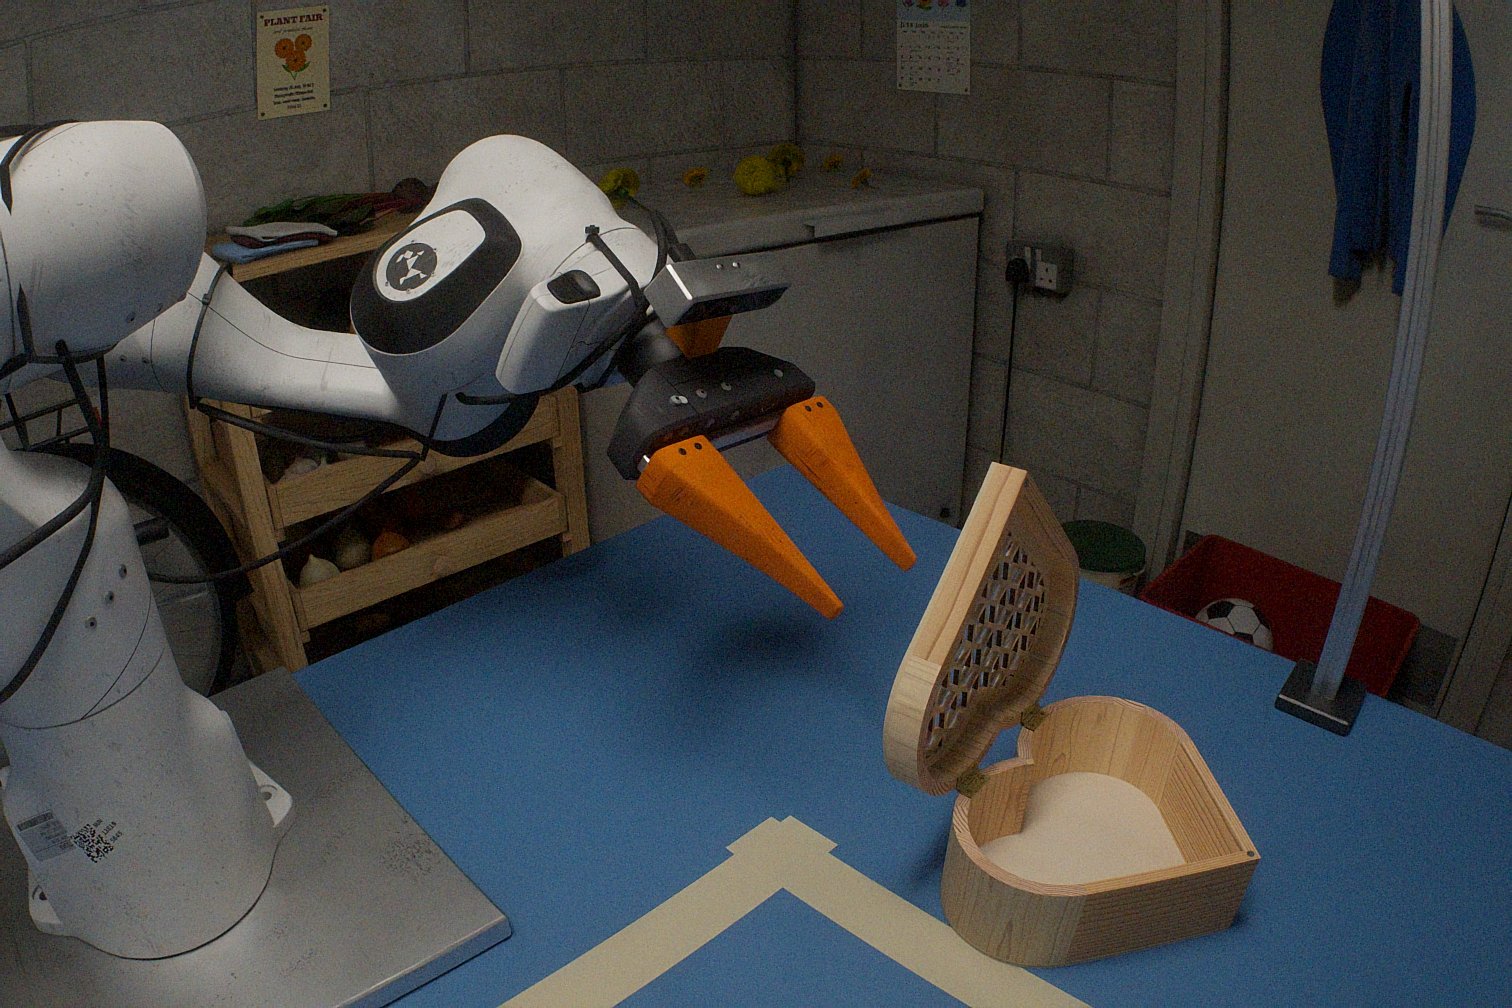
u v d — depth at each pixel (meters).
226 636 1.562
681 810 0.547
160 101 1.408
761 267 0.549
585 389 0.588
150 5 1.321
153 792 0.389
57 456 0.371
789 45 2.345
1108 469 2.081
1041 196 1.993
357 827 0.501
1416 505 1.562
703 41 2.169
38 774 0.354
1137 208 1.830
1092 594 0.749
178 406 1.628
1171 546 2.016
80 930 0.388
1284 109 1.536
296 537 1.662
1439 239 0.448
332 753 0.558
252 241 1.259
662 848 0.519
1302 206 1.579
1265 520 1.842
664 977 0.436
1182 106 1.658
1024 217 2.044
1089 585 0.762
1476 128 1.245
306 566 1.550
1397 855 0.458
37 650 0.329
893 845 0.517
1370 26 1.248
